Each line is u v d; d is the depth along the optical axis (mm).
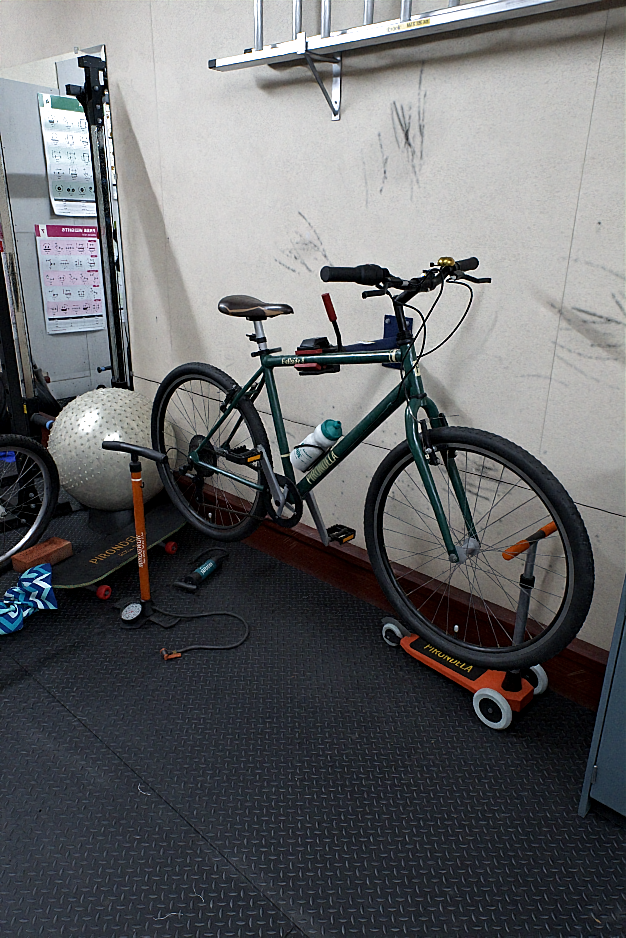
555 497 1492
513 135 1795
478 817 1654
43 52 3150
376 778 1759
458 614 2271
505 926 1408
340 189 2212
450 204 1963
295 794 1706
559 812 1675
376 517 1882
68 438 2809
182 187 2735
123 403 2880
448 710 2005
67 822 1621
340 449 1896
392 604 1911
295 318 2492
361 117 2092
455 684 2117
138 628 2368
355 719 1961
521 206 1826
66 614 2444
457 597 2246
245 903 1440
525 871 1524
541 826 1635
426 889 1478
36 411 3565
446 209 1975
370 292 1430
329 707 2006
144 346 3202
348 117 2124
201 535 3059
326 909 1431
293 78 2230
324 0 1923
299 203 2343
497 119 1813
